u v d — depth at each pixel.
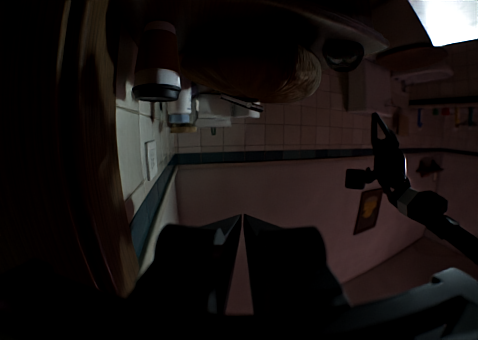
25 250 0.104
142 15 0.173
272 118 1.140
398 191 0.313
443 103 1.159
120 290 0.151
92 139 0.138
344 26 0.194
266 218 1.258
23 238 0.103
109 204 0.166
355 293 1.518
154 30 0.187
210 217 1.149
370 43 0.223
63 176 0.112
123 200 0.208
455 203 1.763
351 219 1.518
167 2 0.157
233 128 1.087
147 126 0.380
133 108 0.277
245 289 1.332
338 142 1.312
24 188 0.100
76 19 0.098
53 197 0.109
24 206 0.102
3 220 0.095
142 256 0.255
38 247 0.109
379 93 1.127
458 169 1.741
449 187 1.871
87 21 0.104
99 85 0.145
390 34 0.820
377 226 1.683
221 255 0.064
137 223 0.269
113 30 0.155
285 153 1.202
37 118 0.097
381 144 0.314
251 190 1.192
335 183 1.380
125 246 0.192
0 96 0.083
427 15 0.199
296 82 0.245
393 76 1.331
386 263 1.863
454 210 1.768
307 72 0.241
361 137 1.376
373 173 0.344
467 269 1.302
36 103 0.095
